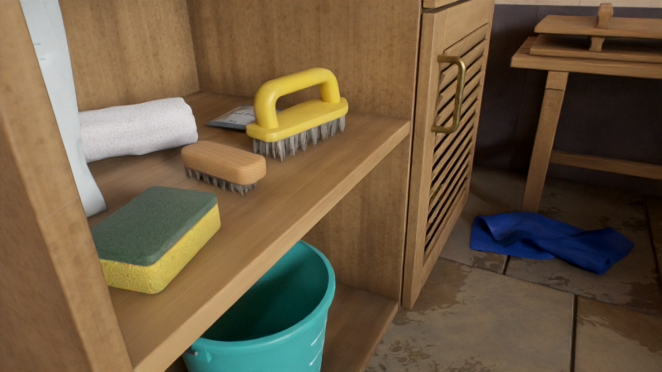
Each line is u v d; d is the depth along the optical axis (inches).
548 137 40.64
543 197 50.47
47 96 6.90
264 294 26.82
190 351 18.49
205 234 13.92
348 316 29.25
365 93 25.23
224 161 16.57
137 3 25.42
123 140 19.46
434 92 24.55
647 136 48.40
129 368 9.53
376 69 24.33
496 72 52.97
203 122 24.82
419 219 27.34
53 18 13.08
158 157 20.46
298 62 26.46
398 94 24.33
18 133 6.62
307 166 19.25
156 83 27.71
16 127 6.58
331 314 29.45
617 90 47.97
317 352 21.91
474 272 38.67
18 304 9.16
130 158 20.42
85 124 18.72
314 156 20.22
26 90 6.61
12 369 11.28
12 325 9.88
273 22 26.15
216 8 27.64
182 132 20.50
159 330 10.82
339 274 32.04
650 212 47.12
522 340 31.76
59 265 7.63
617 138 49.83
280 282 26.35
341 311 29.68
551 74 38.22
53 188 7.26
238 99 28.83
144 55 26.53
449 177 32.59
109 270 11.93
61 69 13.76
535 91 51.81
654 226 44.69
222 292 12.12
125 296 11.95
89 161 19.91
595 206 48.47
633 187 51.09
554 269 38.87
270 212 15.79
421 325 33.31
